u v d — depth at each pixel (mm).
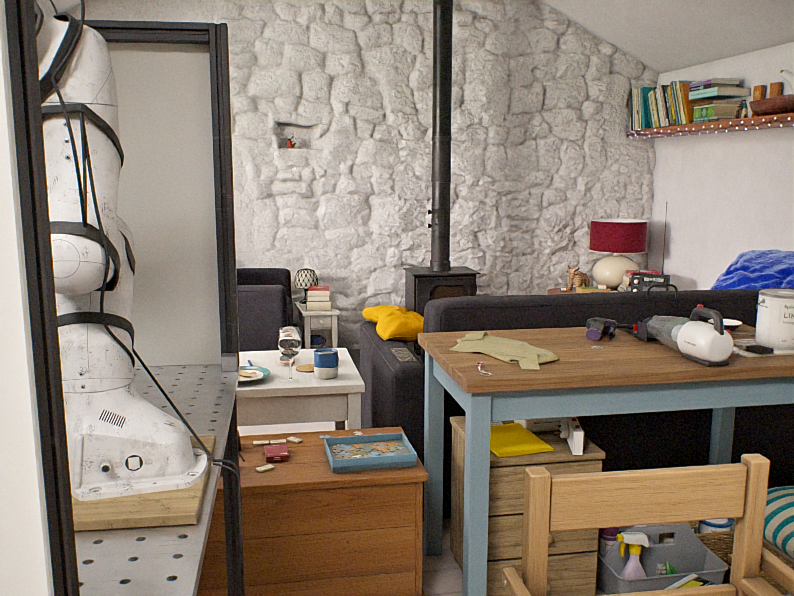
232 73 5053
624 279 5271
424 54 5204
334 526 2122
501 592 2166
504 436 2257
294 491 2083
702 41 4673
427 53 5206
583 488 992
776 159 4295
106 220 994
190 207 1761
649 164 5617
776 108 3959
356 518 2129
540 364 2097
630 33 5078
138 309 1784
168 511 996
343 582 2156
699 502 1022
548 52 5345
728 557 2504
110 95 1013
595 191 5588
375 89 5210
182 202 1756
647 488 1006
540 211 5539
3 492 328
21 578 335
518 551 2153
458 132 5316
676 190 5341
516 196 5480
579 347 2302
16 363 319
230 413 1476
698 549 2370
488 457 1999
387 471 2146
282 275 5059
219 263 1753
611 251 5279
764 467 1021
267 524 2086
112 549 928
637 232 5252
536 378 1963
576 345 2328
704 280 5037
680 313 2793
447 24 4780
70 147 982
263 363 2836
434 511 2551
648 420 2808
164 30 1658
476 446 1987
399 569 2179
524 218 5508
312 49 5076
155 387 1632
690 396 2093
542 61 5339
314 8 5022
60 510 364
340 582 2154
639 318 2768
